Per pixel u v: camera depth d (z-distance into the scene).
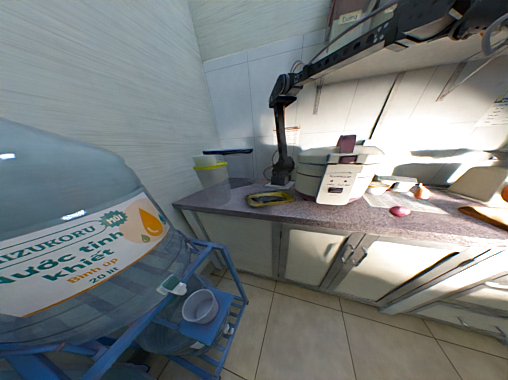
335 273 0.616
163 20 0.481
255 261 0.790
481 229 0.340
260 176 0.973
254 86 0.656
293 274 0.758
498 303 0.449
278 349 0.610
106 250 0.172
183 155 0.641
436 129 0.572
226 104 0.741
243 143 0.853
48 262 0.136
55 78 0.298
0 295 0.123
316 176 0.438
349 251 0.497
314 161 0.420
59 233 0.136
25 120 0.273
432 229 0.349
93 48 0.342
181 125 0.608
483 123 0.525
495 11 0.155
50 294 0.146
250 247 0.702
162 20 0.478
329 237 0.491
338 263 0.562
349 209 0.472
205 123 0.746
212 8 0.545
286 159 0.657
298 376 0.536
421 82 0.506
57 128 0.310
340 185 0.405
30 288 0.134
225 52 0.617
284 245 0.591
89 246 0.157
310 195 0.496
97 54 0.350
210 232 0.724
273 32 0.539
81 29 0.321
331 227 0.420
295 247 0.590
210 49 0.625
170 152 0.577
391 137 0.630
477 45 0.375
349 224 0.393
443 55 0.413
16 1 0.250
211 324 0.338
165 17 0.485
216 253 0.874
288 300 0.800
